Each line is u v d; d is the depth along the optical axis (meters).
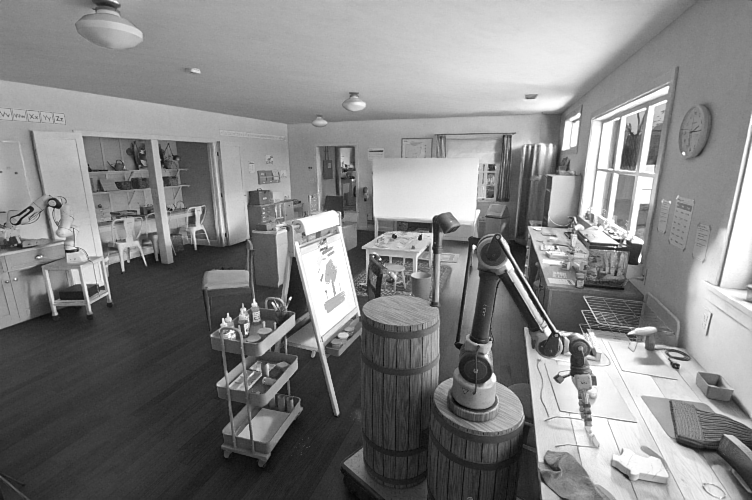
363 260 6.262
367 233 8.560
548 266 3.119
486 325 1.325
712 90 1.786
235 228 7.442
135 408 2.511
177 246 6.857
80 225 4.647
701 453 1.184
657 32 2.505
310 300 2.326
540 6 2.109
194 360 3.129
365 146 8.503
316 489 1.894
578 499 1.012
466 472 1.345
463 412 1.356
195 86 4.382
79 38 2.596
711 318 1.656
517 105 6.004
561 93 4.891
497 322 3.860
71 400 2.585
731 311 1.496
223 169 6.978
